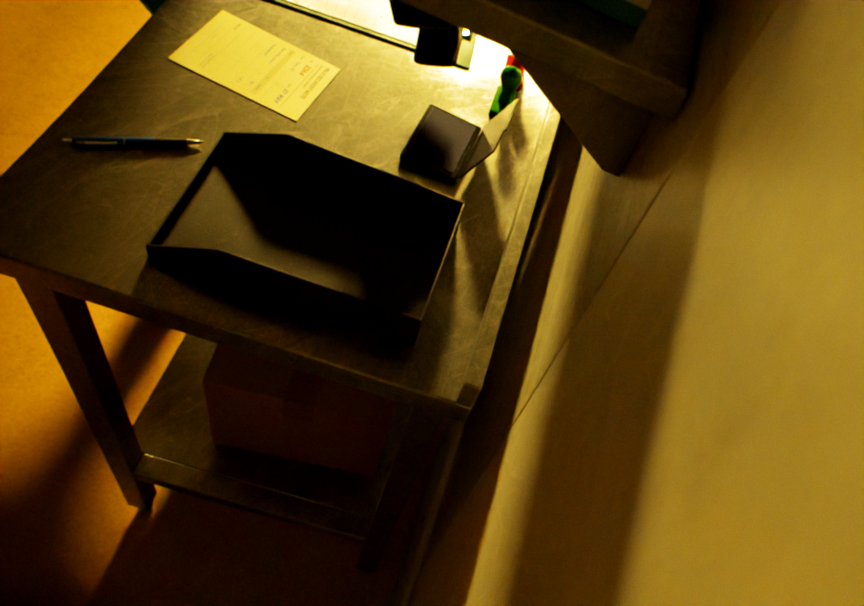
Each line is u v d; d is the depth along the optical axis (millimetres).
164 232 817
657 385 394
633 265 546
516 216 954
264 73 984
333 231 897
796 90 344
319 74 1018
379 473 1448
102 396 1061
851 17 310
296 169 922
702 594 264
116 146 854
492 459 960
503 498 765
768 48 407
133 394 1607
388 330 843
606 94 655
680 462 325
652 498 344
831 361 233
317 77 1014
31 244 764
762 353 282
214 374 1178
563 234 1042
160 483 1311
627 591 335
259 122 943
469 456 1276
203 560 1498
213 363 1186
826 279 254
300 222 887
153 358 1660
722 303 342
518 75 1055
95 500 1481
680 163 513
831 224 264
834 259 253
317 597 1539
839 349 230
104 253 787
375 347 845
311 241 880
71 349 945
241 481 1353
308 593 1537
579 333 665
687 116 541
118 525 1474
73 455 1507
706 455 301
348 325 847
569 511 484
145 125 882
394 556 1634
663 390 381
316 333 828
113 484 1507
